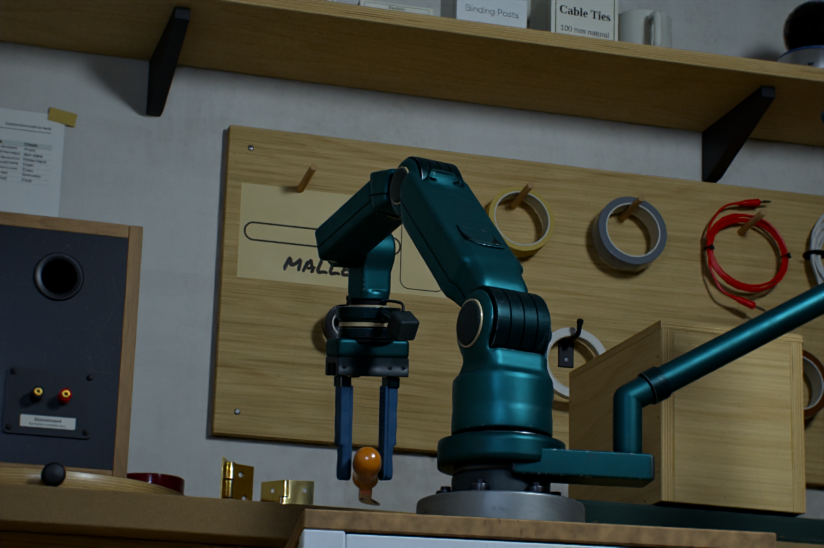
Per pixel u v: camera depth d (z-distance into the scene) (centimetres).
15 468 214.6
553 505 183.6
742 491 234.4
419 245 203.6
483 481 185.4
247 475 245.0
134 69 289.0
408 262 290.8
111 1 270.3
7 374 223.1
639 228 301.8
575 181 300.9
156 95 283.4
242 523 206.0
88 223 229.8
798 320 195.3
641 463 187.2
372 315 225.7
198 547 209.6
